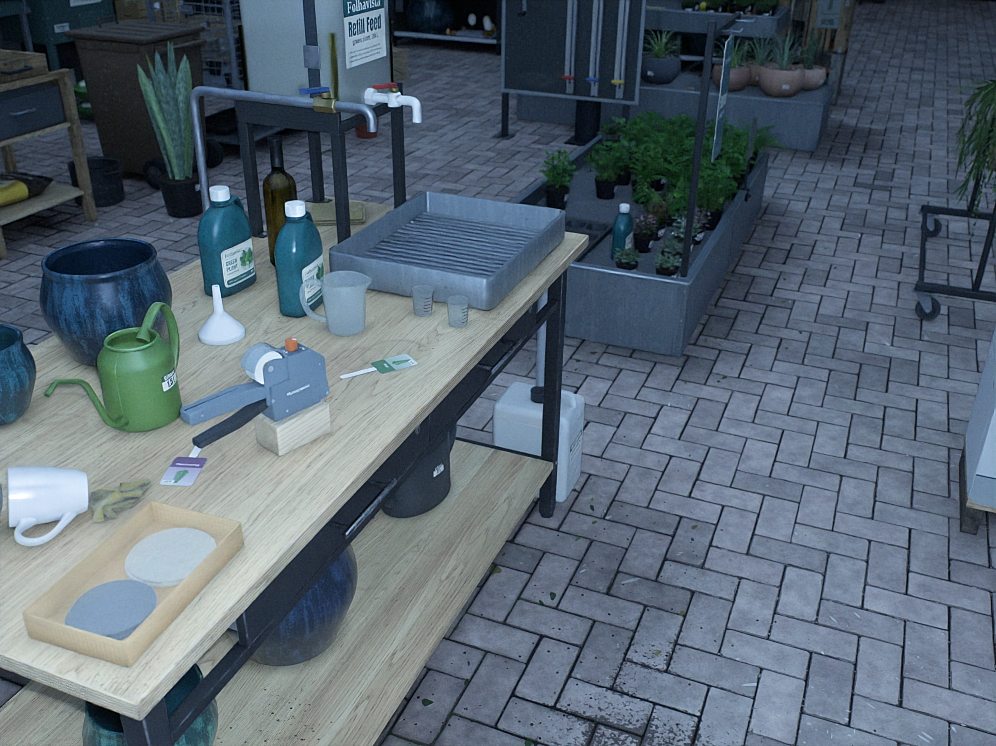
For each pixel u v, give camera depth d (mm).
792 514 2886
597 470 3078
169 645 1182
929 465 3130
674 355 3777
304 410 1577
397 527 2474
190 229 4989
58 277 1717
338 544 1601
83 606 1213
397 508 2489
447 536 2444
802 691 2269
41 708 1936
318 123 2240
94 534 1371
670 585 2602
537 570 2640
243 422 1502
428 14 9592
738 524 2837
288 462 1541
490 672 2310
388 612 2195
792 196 5626
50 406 1685
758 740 2141
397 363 1844
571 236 2480
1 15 6476
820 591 2583
